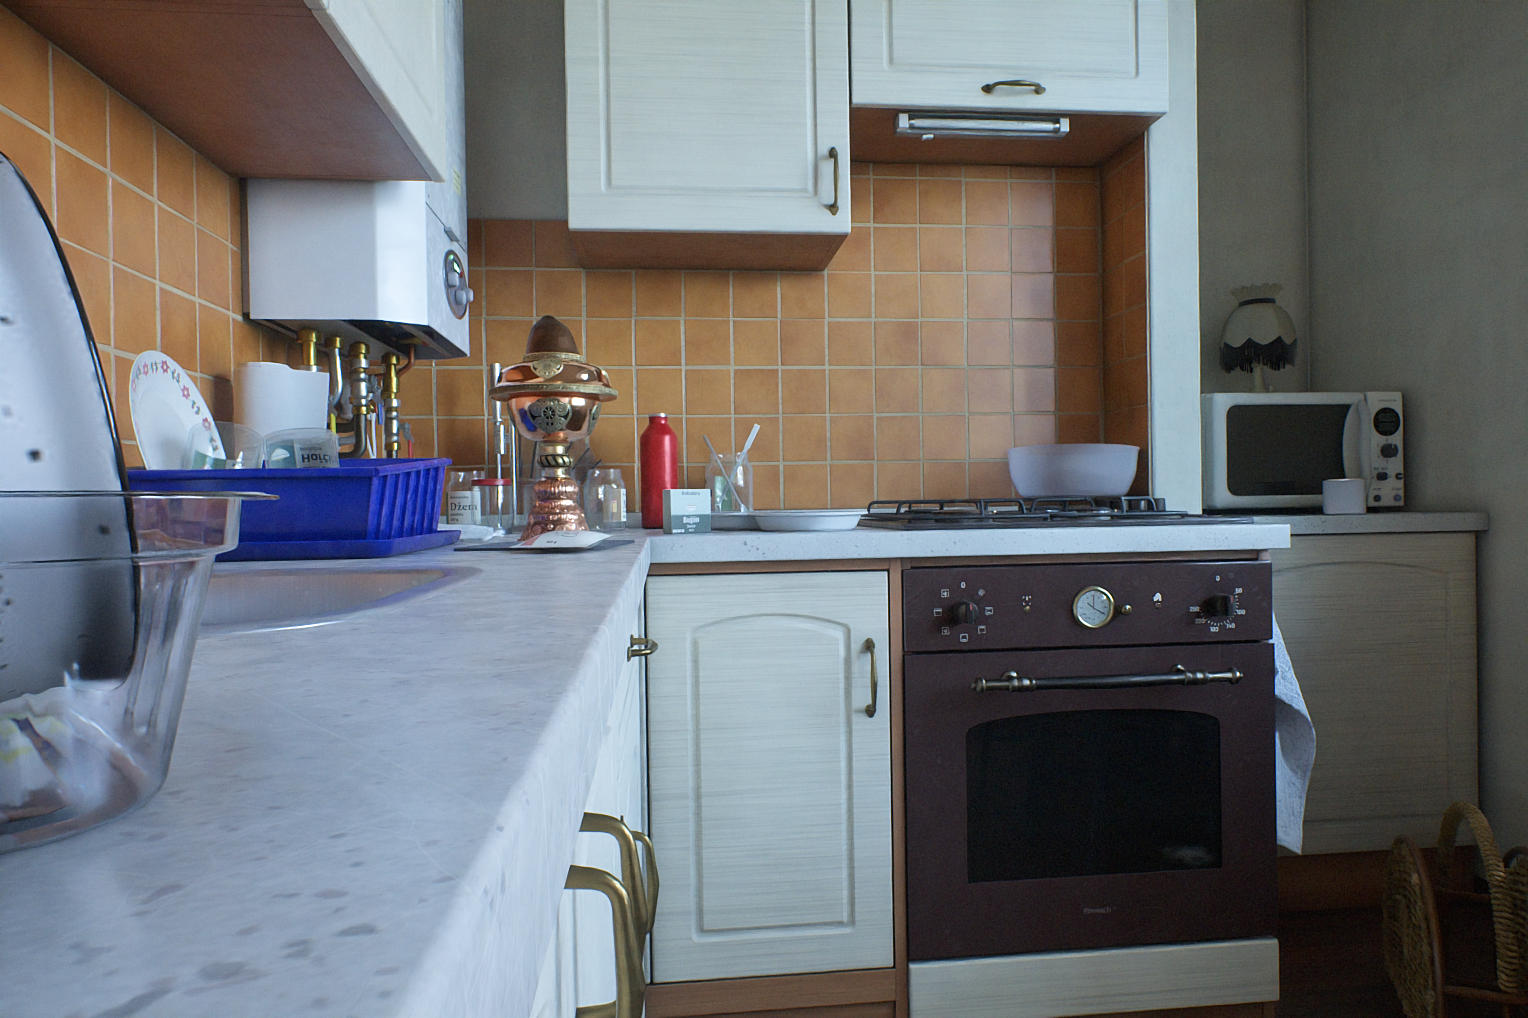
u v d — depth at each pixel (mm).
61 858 131
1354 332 2474
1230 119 2621
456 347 1811
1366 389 2435
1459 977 1788
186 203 1252
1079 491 2074
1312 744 1563
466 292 1733
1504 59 2022
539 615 412
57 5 910
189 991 94
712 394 1987
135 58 1019
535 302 1947
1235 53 2621
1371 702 2068
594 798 549
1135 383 1939
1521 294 1992
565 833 211
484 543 1243
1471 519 2074
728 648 1420
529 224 1944
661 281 1974
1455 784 2091
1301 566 2051
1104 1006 1479
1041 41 1746
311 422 1351
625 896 360
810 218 1702
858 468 2021
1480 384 2095
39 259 133
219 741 196
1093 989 1477
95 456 133
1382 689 2071
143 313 1144
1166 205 1887
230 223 1379
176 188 1227
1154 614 1489
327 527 918
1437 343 2210
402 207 1457
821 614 1435
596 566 737
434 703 230
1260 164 2631
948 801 1453
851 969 1445
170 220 1211
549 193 1954
